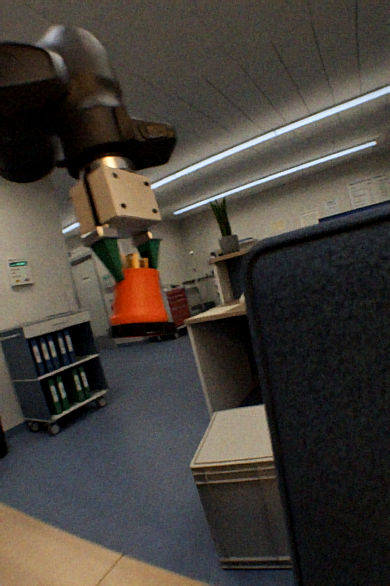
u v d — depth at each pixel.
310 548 0.218
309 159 5.363
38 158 0.381
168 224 7.870
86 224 0.332
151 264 0.378
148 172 4.319
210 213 7.840
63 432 2.587
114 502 1.475
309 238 0.211
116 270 0.325
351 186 6.167
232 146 4.083
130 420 2.560
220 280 2.459
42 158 0.388
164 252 7.521
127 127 0.327
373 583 0.192
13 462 2.156
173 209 6.846
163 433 2.178
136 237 0.383
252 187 6.534
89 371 3.206
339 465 0.201
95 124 0.316
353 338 0.195
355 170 6.082
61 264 3.482
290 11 1.872
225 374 2.266
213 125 3.356
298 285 0.212
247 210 7.371
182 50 2.045
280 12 1.865
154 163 0.395
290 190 6.808
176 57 2.106
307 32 2.099
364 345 0.191
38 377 2.539
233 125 3.460
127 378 4.008
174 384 3.289
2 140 0.324
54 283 3.364
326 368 0.205
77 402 2.880
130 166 0.345
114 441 2.213
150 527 1.246
